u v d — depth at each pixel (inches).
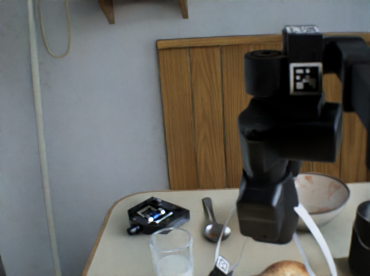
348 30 57.38
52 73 62.44
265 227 19.83
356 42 18.75
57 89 63.13
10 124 65.40
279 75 18.70
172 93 61.30
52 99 63.66
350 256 28.99
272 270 27.39
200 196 40.64
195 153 63.99
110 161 65.96
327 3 56.54
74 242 70.98
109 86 62.41
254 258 32.13
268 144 18.36
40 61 62.02
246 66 19.09
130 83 62.05
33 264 73.18
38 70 59.11
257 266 31.28
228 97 60.87
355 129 60.82
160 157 65.14
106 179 66.93
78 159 66.28
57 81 62.76
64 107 63.89
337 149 18.00
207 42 58.22
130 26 59.58
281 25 57.98
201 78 60.35
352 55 15.34
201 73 60.13
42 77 62.74
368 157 11.97
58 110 64.11
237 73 59.75
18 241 71.95
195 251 33.48
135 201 40.67
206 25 58.79
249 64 18.88
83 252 71.45
